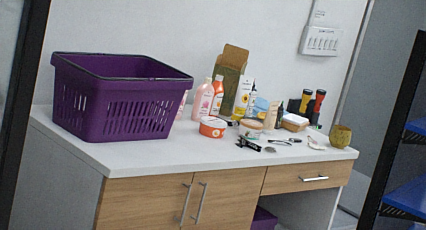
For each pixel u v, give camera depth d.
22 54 2.086
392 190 4.309
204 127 3.100
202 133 3.110
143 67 3.078
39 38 2.098
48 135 2.764
